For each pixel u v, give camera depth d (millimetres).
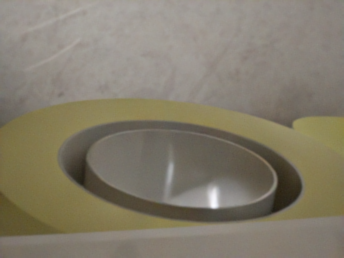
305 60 358
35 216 99
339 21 359
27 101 399
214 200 134
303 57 359
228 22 377
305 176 121
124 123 133
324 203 113
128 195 108
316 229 69
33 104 397
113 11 400
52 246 69
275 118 354
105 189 111
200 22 382
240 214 110
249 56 368
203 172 133
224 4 381
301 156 128
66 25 407
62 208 102
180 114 139
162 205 107
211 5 383
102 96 386
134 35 391
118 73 387
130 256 66
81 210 102
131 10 397
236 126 137
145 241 69
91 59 395
